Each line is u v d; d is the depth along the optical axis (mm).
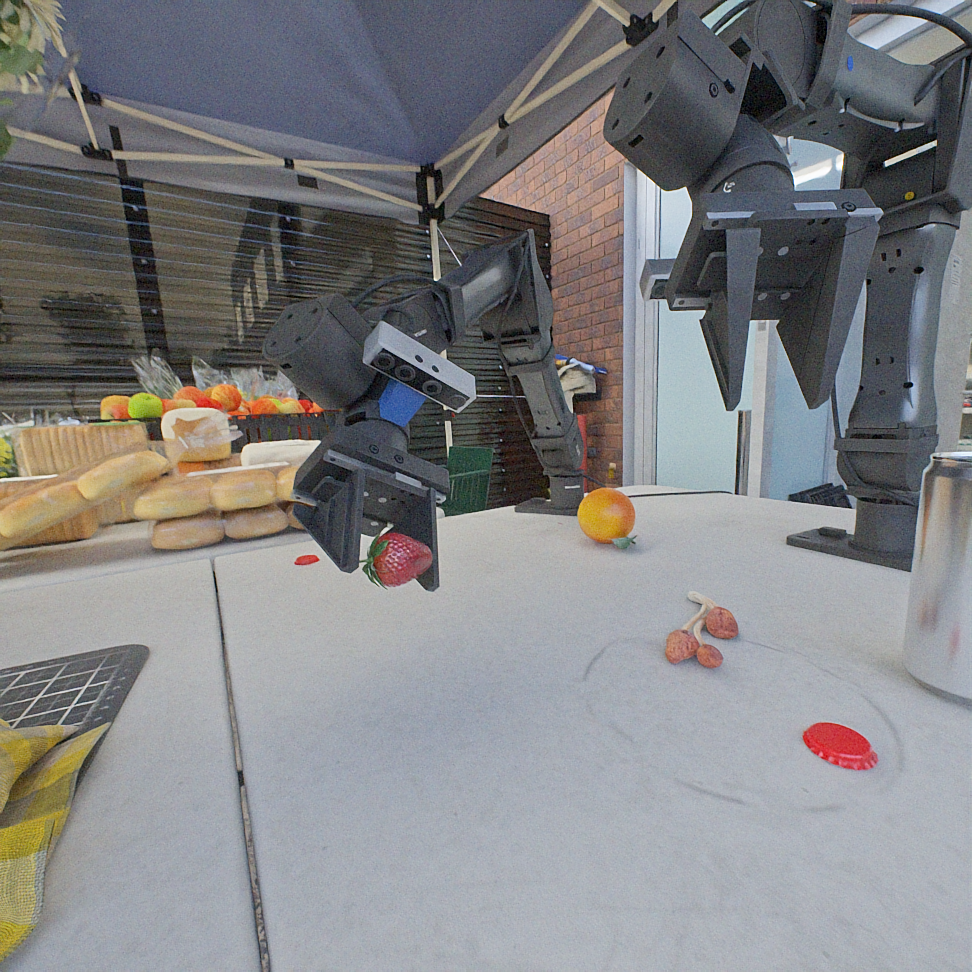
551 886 177
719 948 154
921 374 456
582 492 821
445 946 158
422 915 168
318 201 2364
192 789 232
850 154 433
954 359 2277
